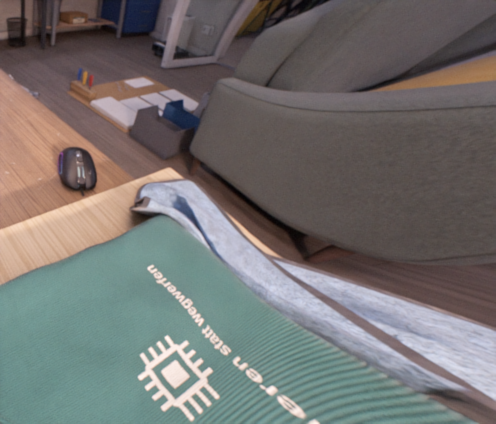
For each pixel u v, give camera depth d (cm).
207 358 22.9
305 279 31.4
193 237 31.2
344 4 115.1
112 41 371.0
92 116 224.0
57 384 21.7
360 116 103.9
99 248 30.3
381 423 21.3
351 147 105.5
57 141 63.6
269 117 117.0
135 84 267.4
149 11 365.4
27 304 26.2
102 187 52.6
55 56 322.6
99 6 387.8
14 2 346.4
